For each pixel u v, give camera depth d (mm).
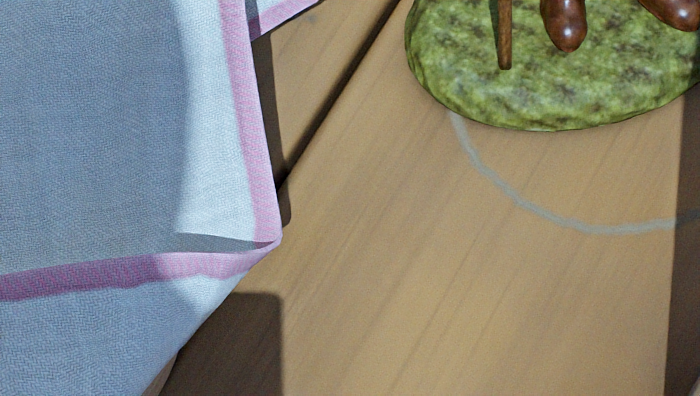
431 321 372
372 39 410
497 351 370
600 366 370
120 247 348
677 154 393
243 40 339
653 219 386
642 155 393
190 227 349
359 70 399
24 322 307
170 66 341
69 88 341
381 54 400
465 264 379
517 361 370
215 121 345
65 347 309
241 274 335
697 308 377
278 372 366
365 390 365
